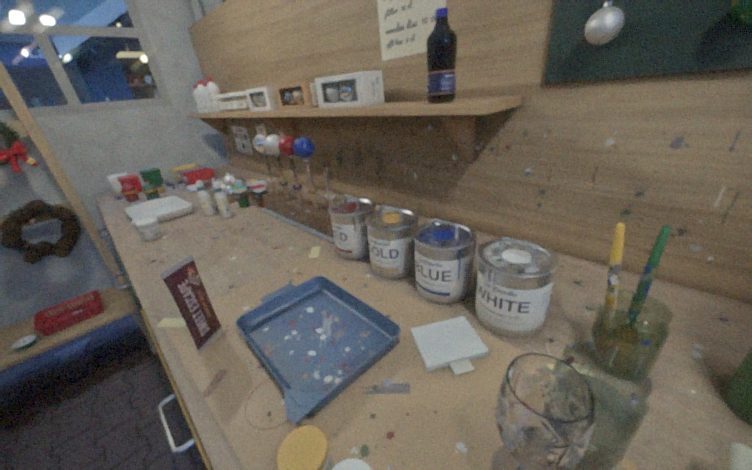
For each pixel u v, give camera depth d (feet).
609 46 1.619
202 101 5.428
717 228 1.619
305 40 3.371
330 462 1.035
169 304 2.098
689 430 1.103
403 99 2.739
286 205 3.232
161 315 1.994
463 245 1.676
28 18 4.526
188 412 1.351
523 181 2.255
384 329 1.663
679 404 1.190
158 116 5.919
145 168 5.974
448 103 1.957
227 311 1.967
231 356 1.615
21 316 5.307
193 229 3.339
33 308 5.390
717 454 1.030
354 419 1.247
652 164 1.707
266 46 3.951
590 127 1.843
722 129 1.476
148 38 5.530
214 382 1.476
